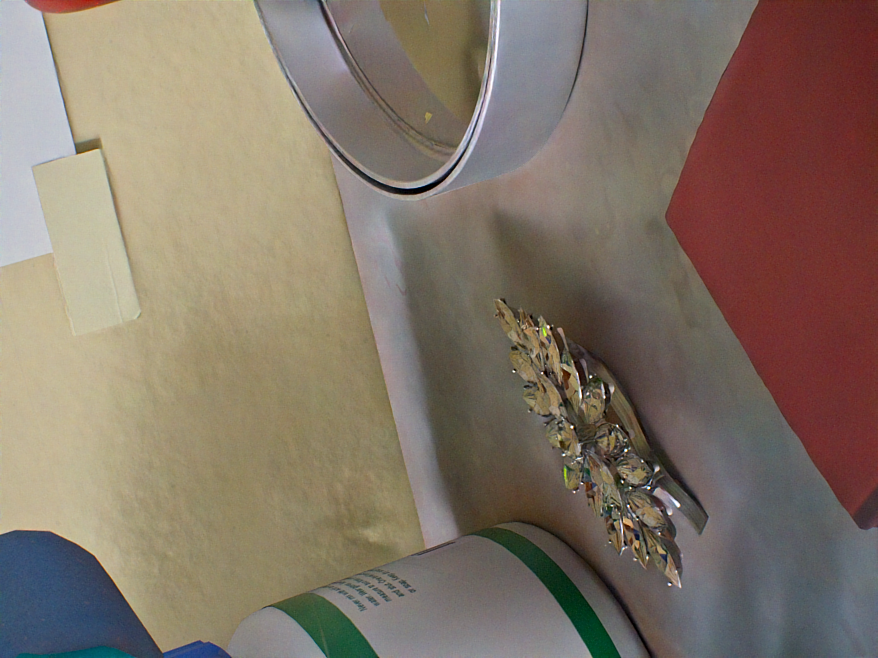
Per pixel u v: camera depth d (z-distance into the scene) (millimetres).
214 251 475
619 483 355
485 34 369
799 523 322
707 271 227
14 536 149
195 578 478
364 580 407
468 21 374
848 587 313
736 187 216
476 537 421
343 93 430
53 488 461
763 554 336
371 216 464
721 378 332
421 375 464
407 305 459
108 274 459
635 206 343
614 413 374
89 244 456
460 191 412
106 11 459
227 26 472
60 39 454
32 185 450
